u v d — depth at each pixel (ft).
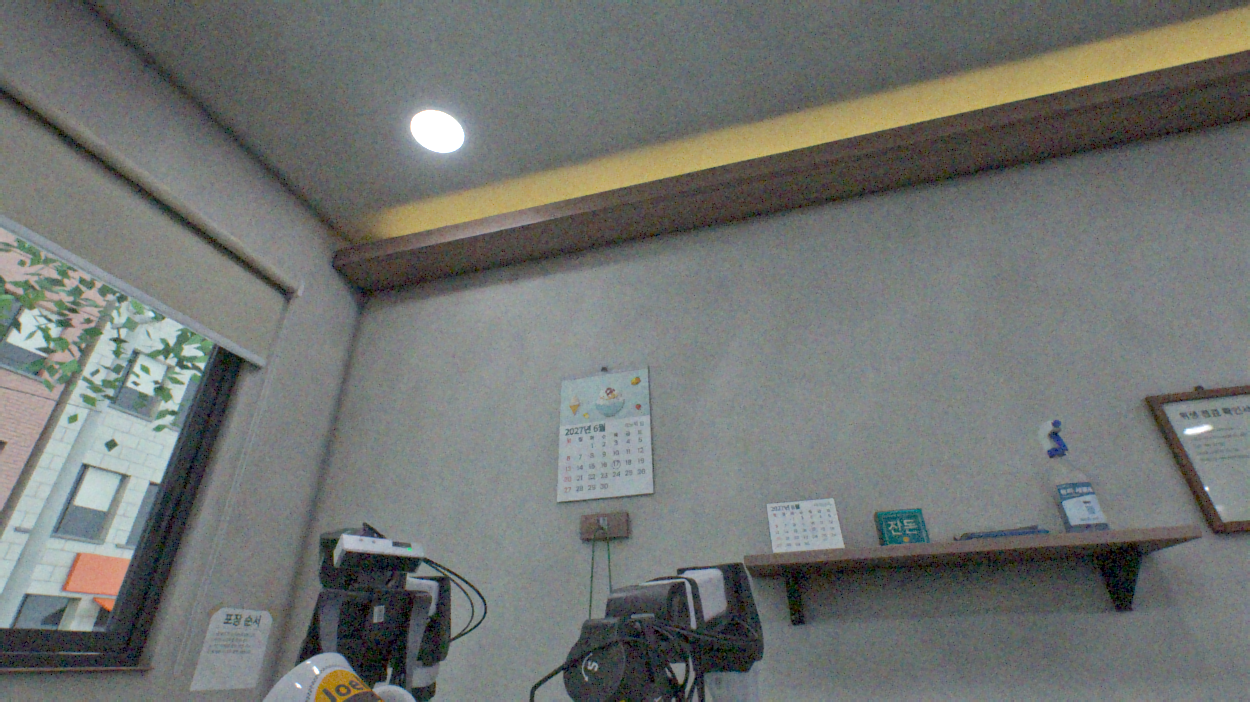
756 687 2.477
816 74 5.649
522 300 7.021
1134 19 5.236
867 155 5.896
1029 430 4.835
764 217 6.628
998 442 4.856
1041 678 4.065
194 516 5.172
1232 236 5.134
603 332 6.475
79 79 4.723
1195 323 4.880
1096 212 5.581
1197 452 4.419
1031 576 4.359
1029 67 5.639
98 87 4.858
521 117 6.006
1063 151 5.914
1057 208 5.709
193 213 5.335
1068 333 5.120
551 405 6.207
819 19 5.163
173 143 5.443
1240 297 4.881
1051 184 5.850
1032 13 5.163
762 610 4.737
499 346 6.780
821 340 5.722
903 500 4.842
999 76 5.719
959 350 5.308
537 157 6.483
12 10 4.338
